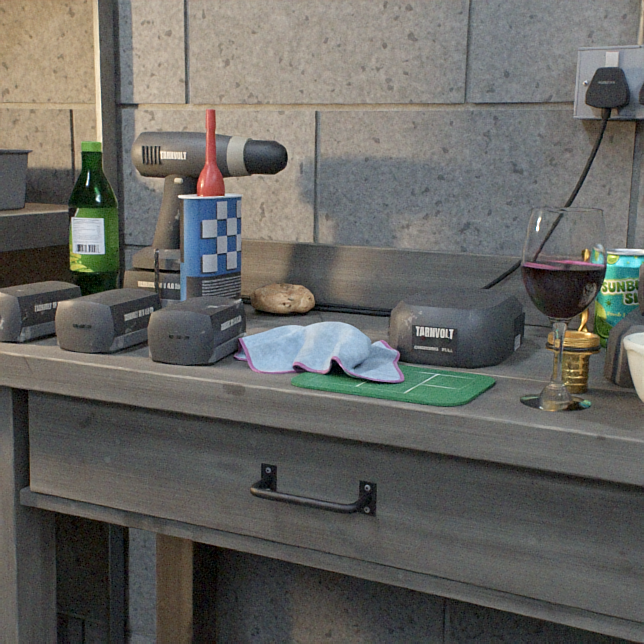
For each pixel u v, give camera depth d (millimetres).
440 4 1385
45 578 1263
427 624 1536
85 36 1650
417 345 1098
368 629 1584
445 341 1084
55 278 1756
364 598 1579
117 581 1752
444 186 1420
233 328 1127
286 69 1501
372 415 941
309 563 1043
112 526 1724
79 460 1154
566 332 1006
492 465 933
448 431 909
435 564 974
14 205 1543
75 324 1127
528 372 1073
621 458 845
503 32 1353
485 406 929
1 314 1175
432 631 1535
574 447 861
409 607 1546
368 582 1571
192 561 1565
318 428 968
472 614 1501
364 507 997
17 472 1200
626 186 1313
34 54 1701
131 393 1062
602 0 1294
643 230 1311
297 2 1478
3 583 1226
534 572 931
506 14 1348
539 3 1328
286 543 1047
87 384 1087
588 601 913
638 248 1317
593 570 907
